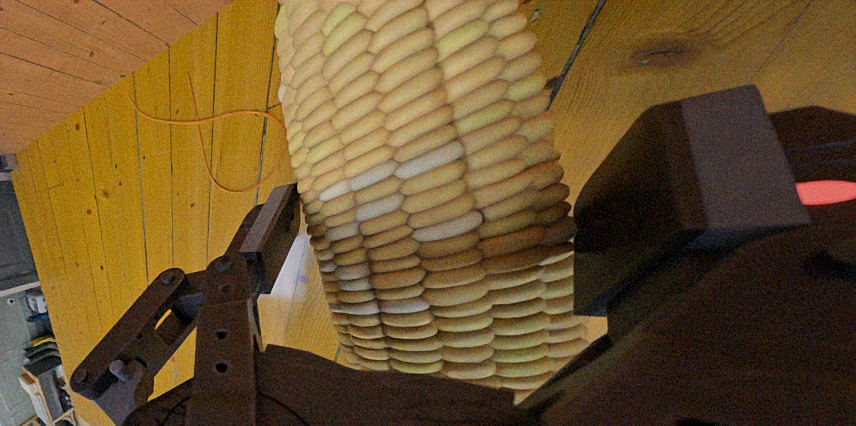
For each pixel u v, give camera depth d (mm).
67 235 760
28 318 2931
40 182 750
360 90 56
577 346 57
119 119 480
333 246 74
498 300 57
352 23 54
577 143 200
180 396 59
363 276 71
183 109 394
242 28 311
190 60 362
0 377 3034
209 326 59
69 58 372
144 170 486
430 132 53
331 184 68
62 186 684
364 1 52
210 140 385
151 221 522
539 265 54
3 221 2134
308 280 367
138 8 299
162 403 61
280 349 54
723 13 156
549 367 58
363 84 56
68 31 320
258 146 346
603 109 189
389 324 70
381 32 52
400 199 59
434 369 68
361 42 54
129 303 680
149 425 59
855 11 137
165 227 504
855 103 144
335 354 380
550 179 50
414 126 53
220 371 55
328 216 73
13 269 2302
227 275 72
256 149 349
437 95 50
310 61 62
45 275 976
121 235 599
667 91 173
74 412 3803
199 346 58
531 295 55
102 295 755
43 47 342
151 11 306
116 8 295
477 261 56
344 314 83
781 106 155
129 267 624
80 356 1046
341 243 72
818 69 146
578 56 188
